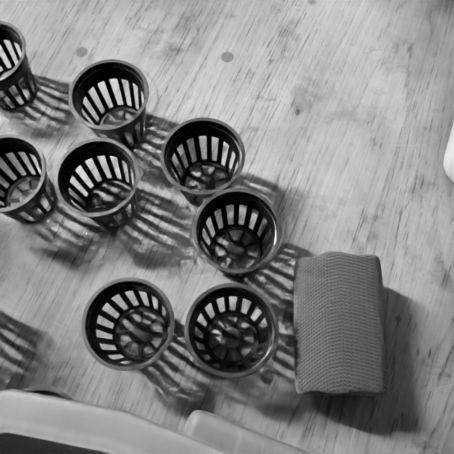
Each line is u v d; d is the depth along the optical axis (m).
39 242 0.403
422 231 0.402
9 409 0.176
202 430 0.187
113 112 0.436
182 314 0.385
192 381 0.370
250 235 0.403
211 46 0.456
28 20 0.468
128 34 0.461
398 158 0.421
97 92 0.413
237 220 0.396
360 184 0.414
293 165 0.420
